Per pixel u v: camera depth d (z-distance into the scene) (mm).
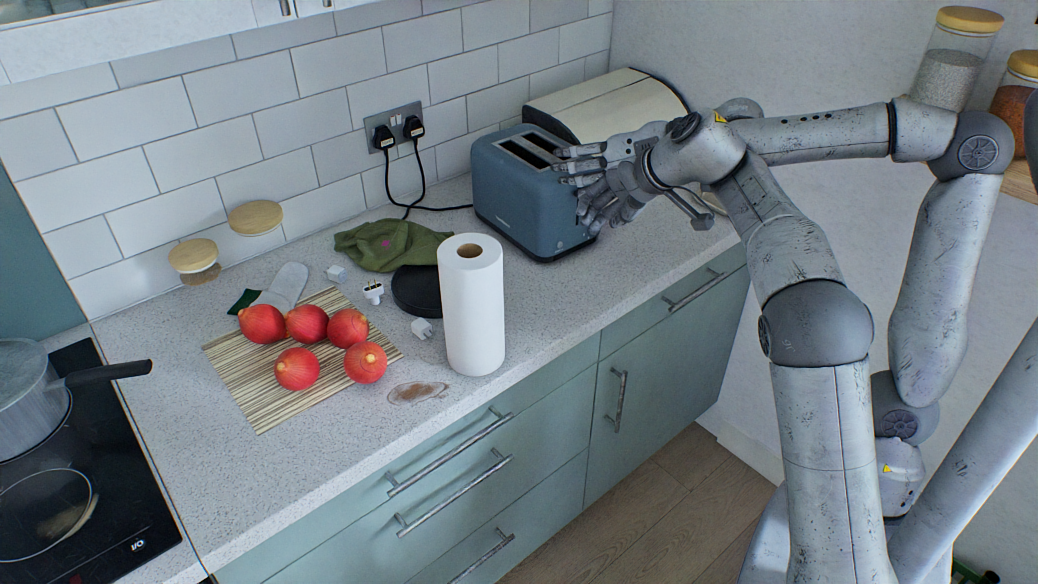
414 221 1461
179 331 1178
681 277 1348
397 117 1414
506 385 1107
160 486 919
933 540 719
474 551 1416
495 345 1058
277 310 1134
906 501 908
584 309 1216
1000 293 1250
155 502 892
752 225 691
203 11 789
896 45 1216
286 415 1019
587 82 1621
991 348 1305
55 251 1103
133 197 1146
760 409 1892
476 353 1049
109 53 745
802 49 1361
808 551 594
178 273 1270
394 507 1131
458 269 946
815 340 557
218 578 924
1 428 915
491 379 1078
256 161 1265
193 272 1167
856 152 835
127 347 1146
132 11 740
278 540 971
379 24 1296
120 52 752
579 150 1017
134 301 1238
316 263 1339
